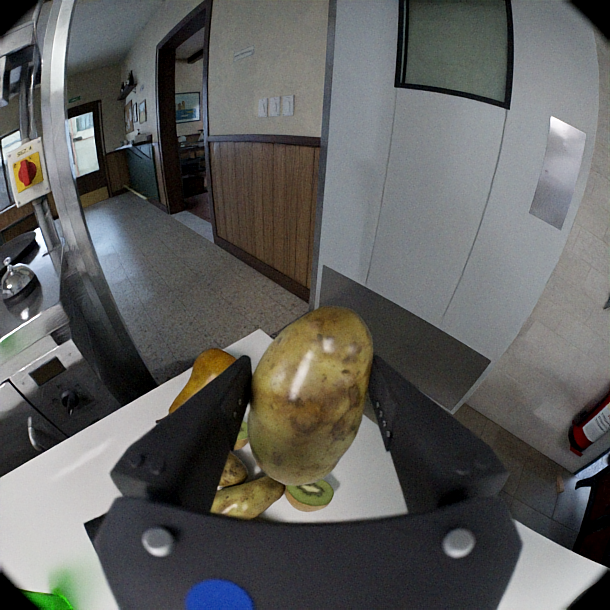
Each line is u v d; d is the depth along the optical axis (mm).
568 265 565
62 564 98
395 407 85
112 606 84
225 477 255
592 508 332
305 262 1582
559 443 724
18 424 233
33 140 234
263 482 242
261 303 1705
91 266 450
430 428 67
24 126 205
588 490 512
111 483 239
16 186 249
